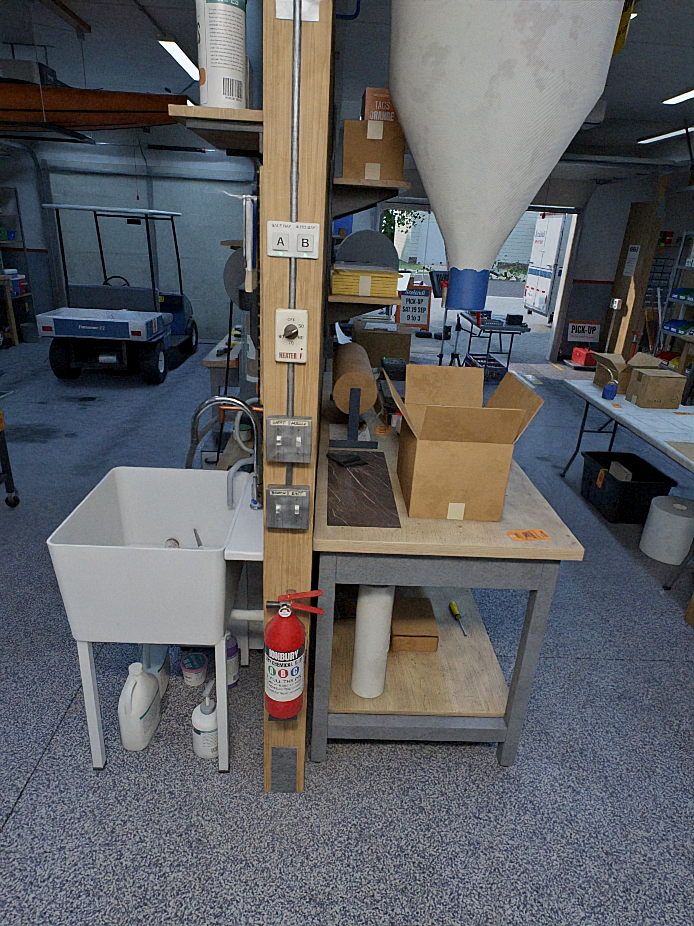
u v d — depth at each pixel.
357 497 1.839
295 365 1.324
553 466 4.688
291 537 1.499
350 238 3.386
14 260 8.117
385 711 1.946
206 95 1.178
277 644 1.502
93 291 6.246
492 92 1.262
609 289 8.438
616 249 8.225
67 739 2.004
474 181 1.413
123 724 1.925
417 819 1.801
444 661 2.182
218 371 3.594
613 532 3.670
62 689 2.213
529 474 4.500
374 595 1.823
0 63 4.418
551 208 7.944
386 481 1.969
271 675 1.551
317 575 3.033
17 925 1.475
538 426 5.673
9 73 4.442
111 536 2.012
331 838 1.730
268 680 1.568
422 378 1.963
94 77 5.553
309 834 1.738
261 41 1.380
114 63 4.998
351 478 1.976
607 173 6.541
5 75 4.447
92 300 6.283
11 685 2.217
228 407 1.902
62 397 5.700
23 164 7.658
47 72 4.603
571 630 2.720
